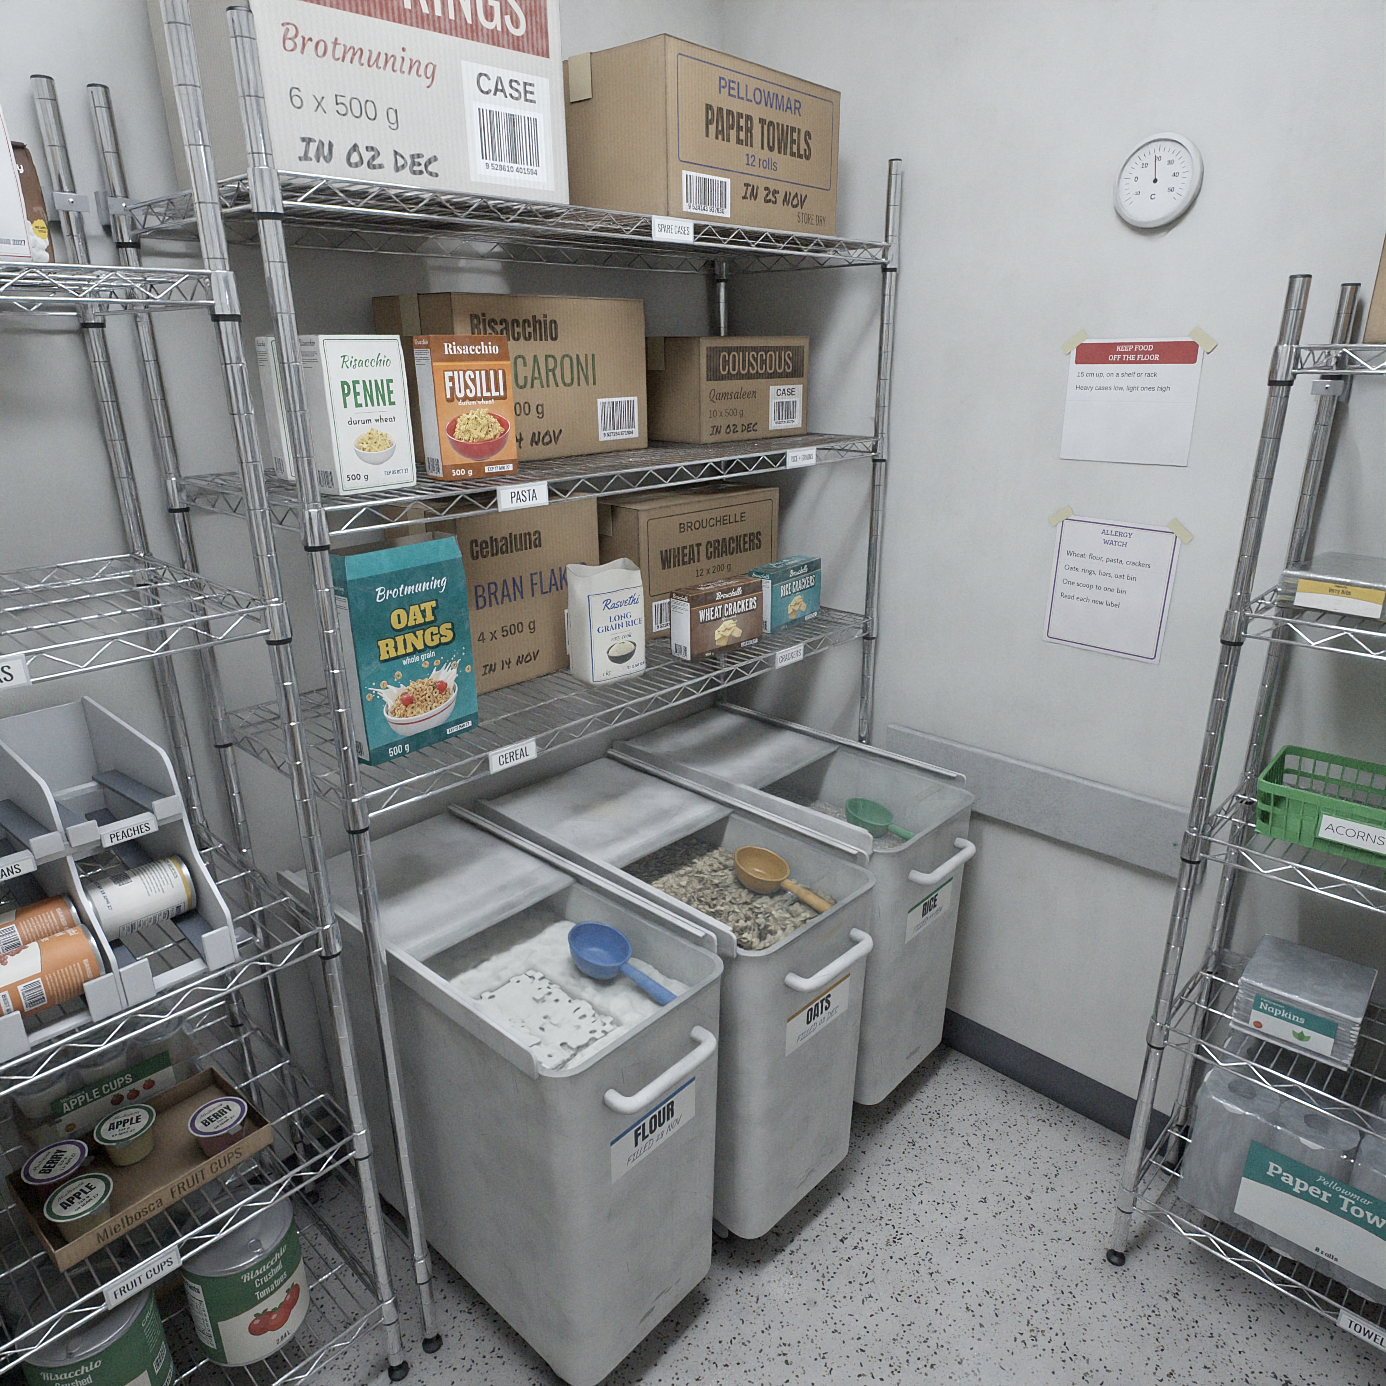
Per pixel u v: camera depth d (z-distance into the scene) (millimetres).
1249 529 1284
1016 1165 1941
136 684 1460
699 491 2008
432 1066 1444
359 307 1574
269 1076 1780
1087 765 1858
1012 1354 1579
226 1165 1311
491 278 1736
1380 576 1295
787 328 2069
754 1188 1626
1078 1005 2007
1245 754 1656
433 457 1346
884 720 2159
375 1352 1589
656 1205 1435
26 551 1319
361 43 1124
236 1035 1573
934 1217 1827
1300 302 1184
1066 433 1722
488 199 1194
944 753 2047
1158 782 1772
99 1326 1271
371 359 1210
